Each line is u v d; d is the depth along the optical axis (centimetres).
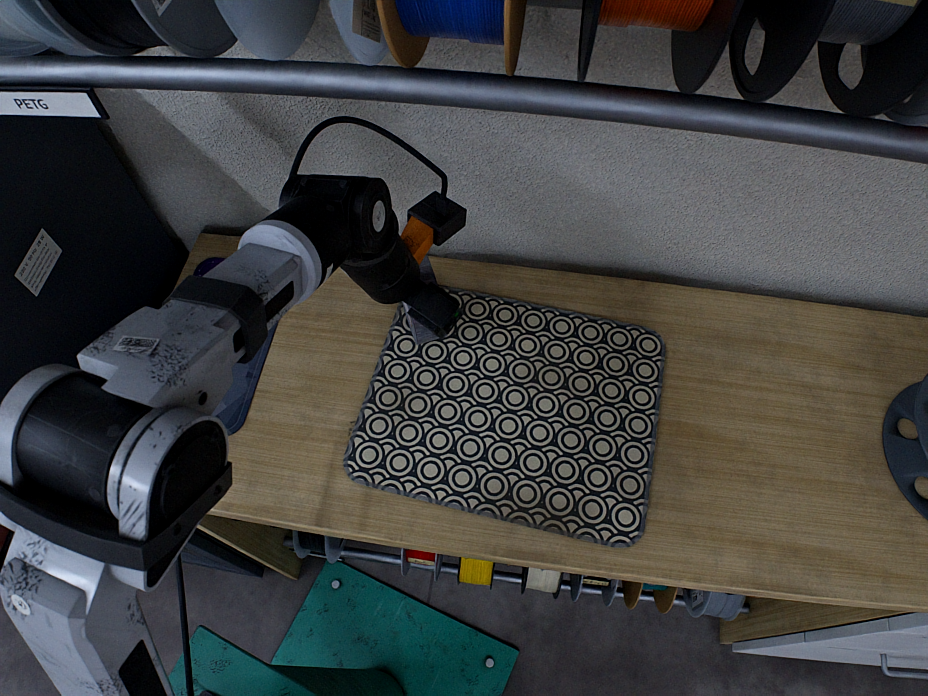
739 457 66.1
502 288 77.4
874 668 127.1
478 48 55.3
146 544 24.8
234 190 78.4
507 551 61.8
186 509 27.1
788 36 29.7
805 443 66.6
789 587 59.2
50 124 59.7
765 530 62.1
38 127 58.1
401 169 70.8
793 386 70.1
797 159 60.2
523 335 73.7
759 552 61.0
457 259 79.8
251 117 66.7
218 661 54.6
